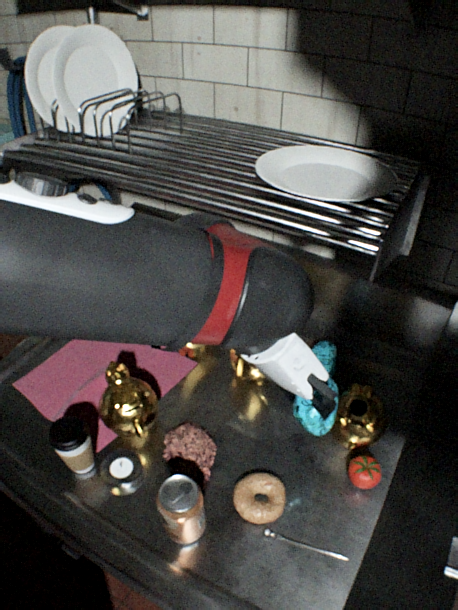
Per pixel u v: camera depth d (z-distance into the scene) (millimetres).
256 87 775
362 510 670
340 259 912
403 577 581
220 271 281
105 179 607
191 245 272
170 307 264
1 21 959
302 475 720
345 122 735
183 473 687
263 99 783
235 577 585
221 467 729
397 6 577
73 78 658
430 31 576
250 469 728
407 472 723
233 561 604
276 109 783
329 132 761
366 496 689
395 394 861
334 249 905
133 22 804
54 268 216
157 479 707
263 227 963
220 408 828
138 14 783
